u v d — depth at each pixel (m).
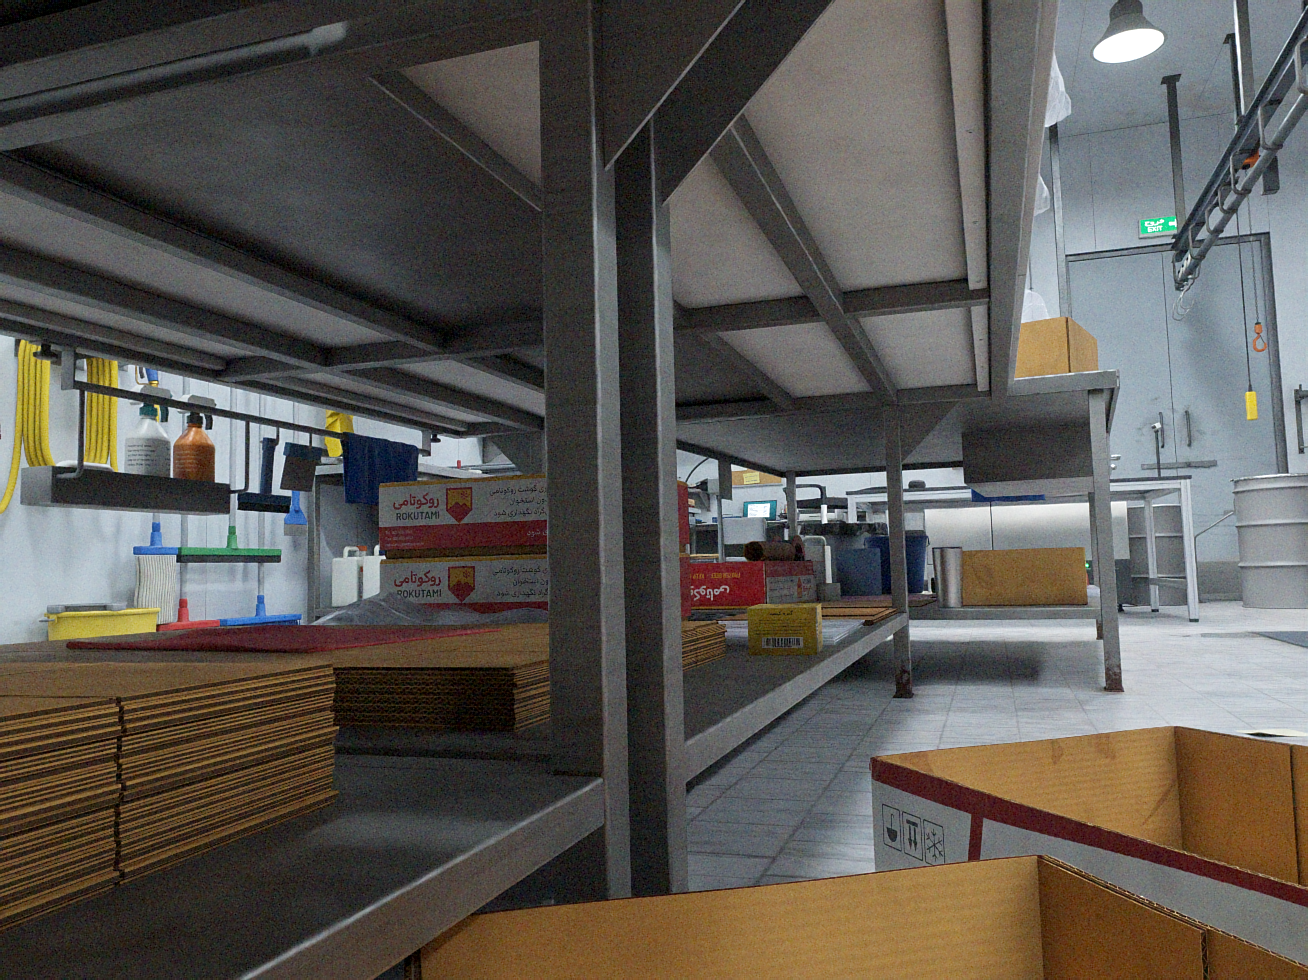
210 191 1.249
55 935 0.371
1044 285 8.828
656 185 0.745
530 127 1.071
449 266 1.577
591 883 0.632
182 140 1.103
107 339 1.857
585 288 0.663
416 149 1.142
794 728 2.187
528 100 1.010
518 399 2.732
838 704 2.549
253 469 4.226
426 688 0.846
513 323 1.945
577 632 0.647
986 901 0.634
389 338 1.998
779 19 0.737
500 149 1.125
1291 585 6.463
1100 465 2.704
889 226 1.414
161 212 1.316
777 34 0.737
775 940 0.600
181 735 0.464
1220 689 2.645
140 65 0.844
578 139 0.672
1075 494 6.481
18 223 1.314
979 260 1.510
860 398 2.763
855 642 1.692
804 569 3.583
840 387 2.678
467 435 3.137
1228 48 7.391
